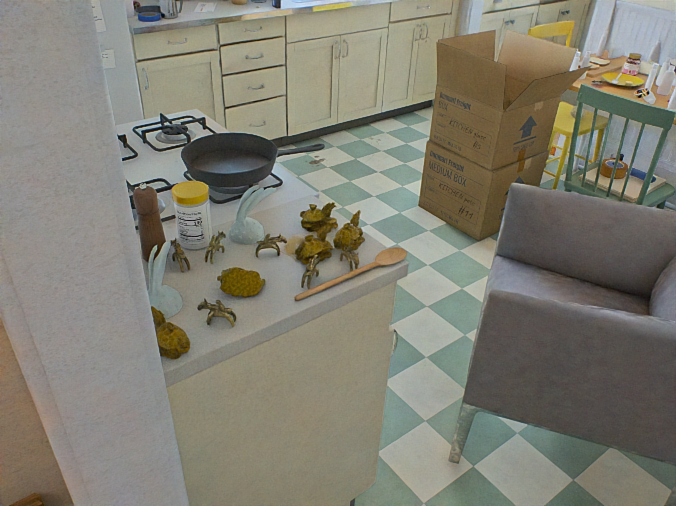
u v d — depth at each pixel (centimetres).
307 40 357.1
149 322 77.5
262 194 132.2
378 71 404.6
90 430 79.6
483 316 155.6
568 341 150.0
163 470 93.0
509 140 279.3
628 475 191.0
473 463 192.7
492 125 272.9
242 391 114.7
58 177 60.4
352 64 388.2
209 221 128.6
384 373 146.0
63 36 54.4
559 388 159.0
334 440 146.3
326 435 142.7
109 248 68.0
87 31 55.9
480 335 159.2
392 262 127.5
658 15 316.3
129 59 281.4
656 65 274.6
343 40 372.8
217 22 311.7
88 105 58.8
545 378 158.7
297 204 148.3
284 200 154.2
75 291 68.0
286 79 362.2
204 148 164.3
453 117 291.3
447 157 302.2
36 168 58.6
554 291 189.4
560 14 485.0
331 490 158.5
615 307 184.2
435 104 298.7
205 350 104.0
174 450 93.1
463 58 269.7
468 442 199.6
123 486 89.1
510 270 204.7
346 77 390.4
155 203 118.6
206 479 121.3
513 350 157.5
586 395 157.3
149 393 83.1
